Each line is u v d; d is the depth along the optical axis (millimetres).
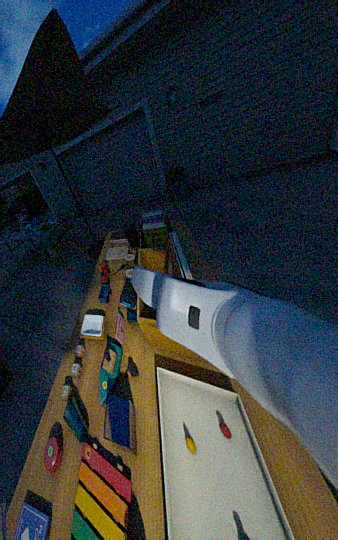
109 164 3628
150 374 484
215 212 2109
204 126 2471
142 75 2461
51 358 1255
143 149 3182
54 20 580
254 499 281
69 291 1876
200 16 1963
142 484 335
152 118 2693
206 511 287
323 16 1653
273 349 90
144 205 3336
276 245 1343
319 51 1761
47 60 863
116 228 2889
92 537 300
